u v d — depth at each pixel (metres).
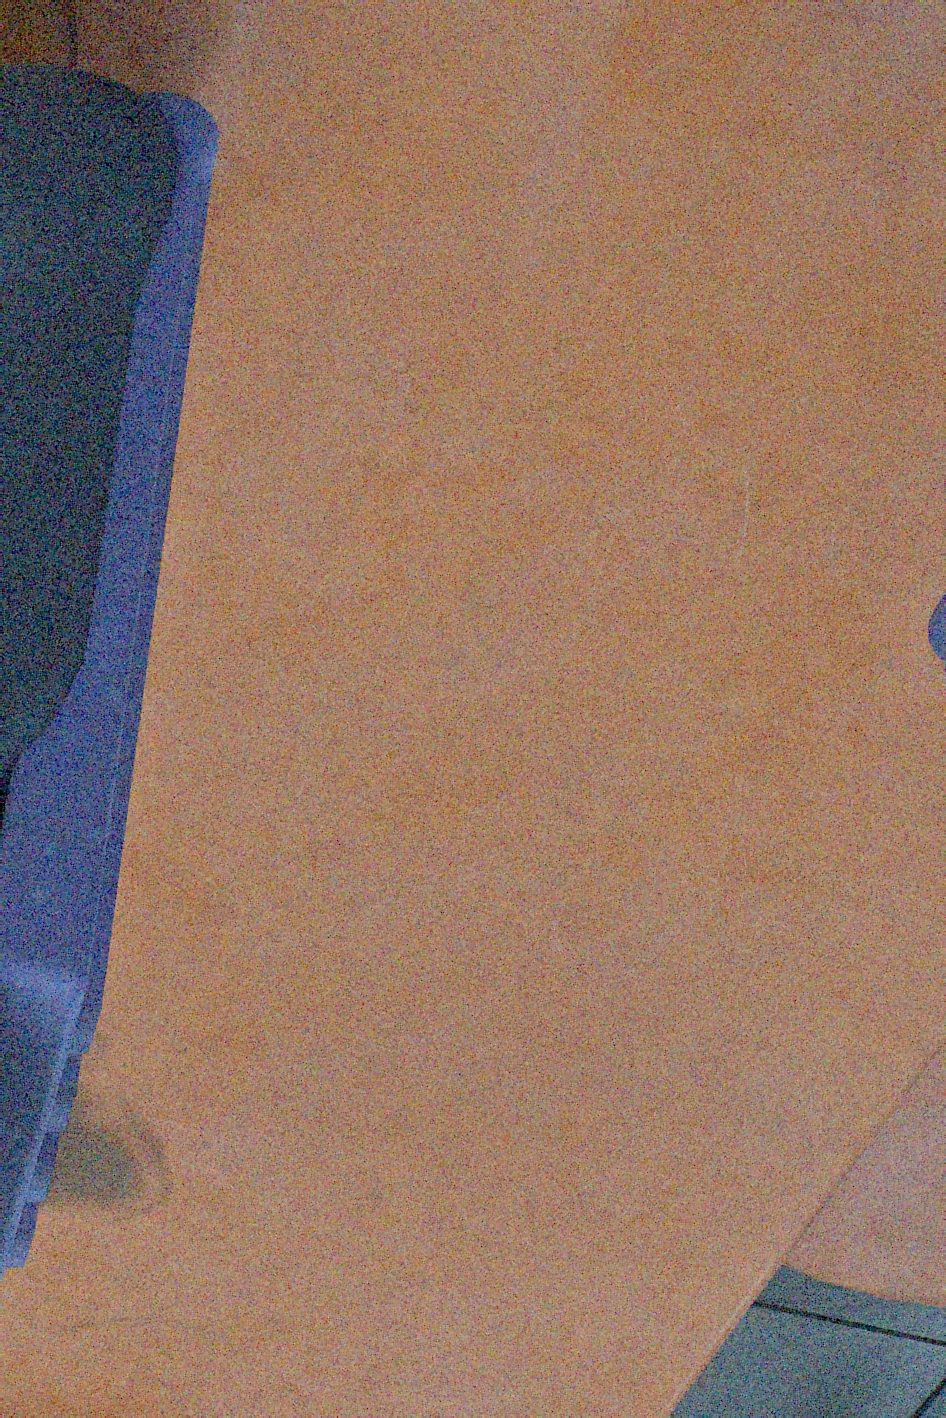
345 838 0.688
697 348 0.587
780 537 0.619
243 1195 0.783
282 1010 0.731
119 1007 0.734
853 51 0.540
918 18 0.535
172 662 0.654
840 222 0.565
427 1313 0.814
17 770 0.109
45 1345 0.835
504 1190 0.775
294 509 0.622
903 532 0.616
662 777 0.669
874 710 0.651
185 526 0.627
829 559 0.622
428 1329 0.819
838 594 0.629
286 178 0.566
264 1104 0.756
